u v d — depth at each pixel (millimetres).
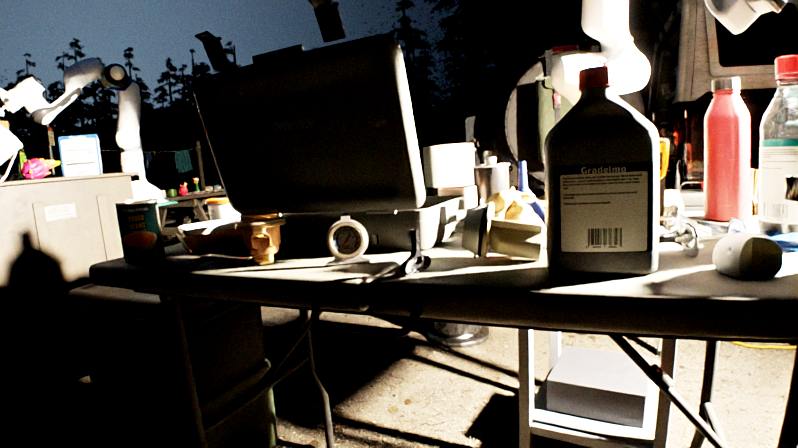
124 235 738
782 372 1462
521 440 1185
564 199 452
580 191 444
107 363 1161
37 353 1330
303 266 615
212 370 1139
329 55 566
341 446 1347
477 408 1507
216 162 727
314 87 599
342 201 660
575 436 1098
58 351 1398
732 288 374
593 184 439
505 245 538
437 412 1503
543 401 1250
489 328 2223
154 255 760
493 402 1536
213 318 1124
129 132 1978
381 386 1715
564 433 1113
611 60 1029
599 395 1112
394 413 1512
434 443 1330
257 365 1310
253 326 1289
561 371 1222
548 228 471
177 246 897
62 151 1575
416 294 479
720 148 684
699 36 2261
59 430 1451
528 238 533
